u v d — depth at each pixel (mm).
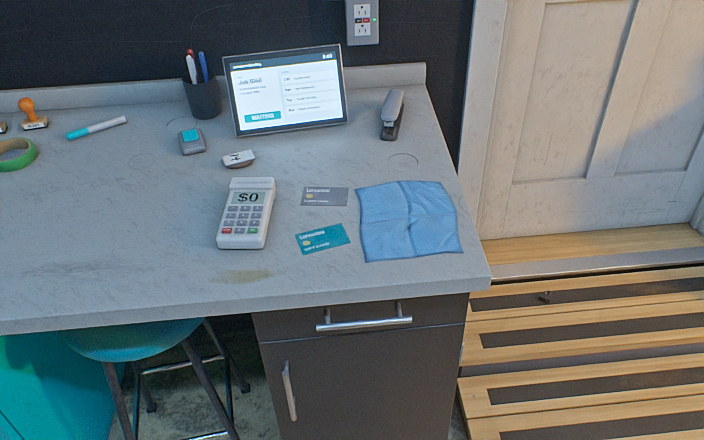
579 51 1593
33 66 1300
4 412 1213
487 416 1672
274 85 1219
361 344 1145
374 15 1255
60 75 1320
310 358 1159
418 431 1402
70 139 1260
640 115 1758
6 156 1227
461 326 1140
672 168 1914
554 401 1697
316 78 1230
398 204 1092
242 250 1013
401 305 1078
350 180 1149
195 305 935
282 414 1287
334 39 1331
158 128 1294
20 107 1257
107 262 997
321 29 1312
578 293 1874
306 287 948
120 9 1237
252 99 1219
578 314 1814
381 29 1327
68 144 1255
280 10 1274
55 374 1443
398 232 1037
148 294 944
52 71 1312
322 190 1126
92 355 1160
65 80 1330
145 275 974
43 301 937
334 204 1096
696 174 1924
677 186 1952
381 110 1332
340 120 1266
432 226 1047
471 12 1322
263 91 1218
